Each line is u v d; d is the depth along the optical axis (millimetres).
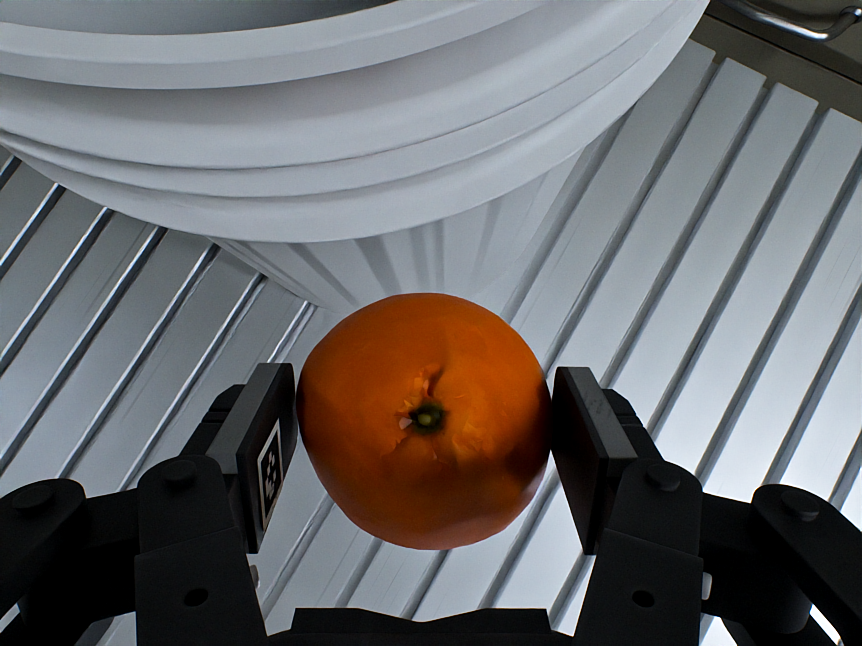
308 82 119
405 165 152
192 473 91
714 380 444
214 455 99
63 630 89
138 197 190
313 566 429
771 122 475
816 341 447
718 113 477
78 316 461
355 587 438
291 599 426
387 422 112
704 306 453
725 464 434
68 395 452
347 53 105
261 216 188
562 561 426
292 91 121
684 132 475
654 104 479
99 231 482
